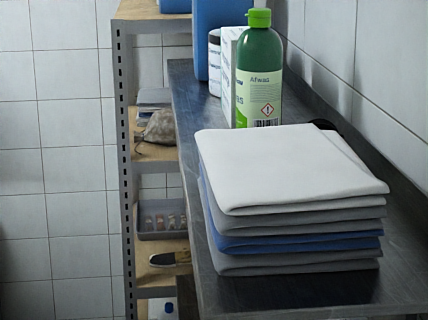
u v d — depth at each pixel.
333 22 0.834
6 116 2.080
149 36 2.048
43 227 2.191
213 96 1.041
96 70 2.063
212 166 0.557
